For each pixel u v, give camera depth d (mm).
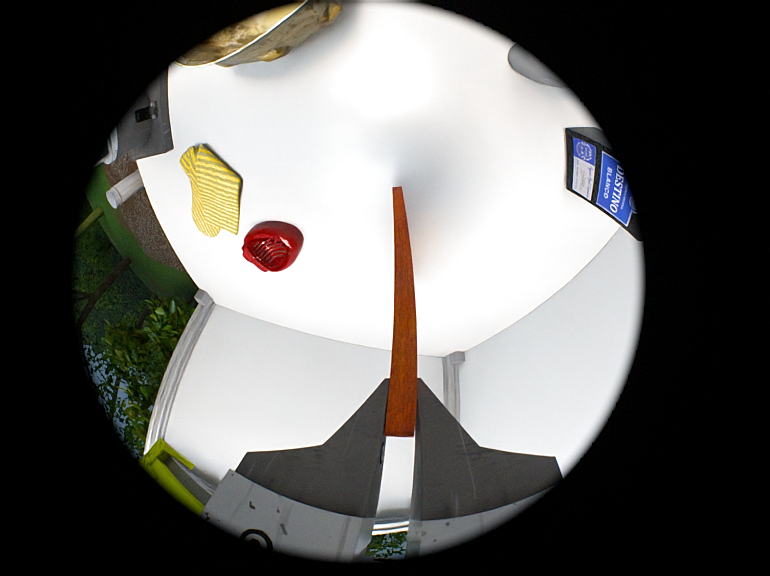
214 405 324
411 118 119
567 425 111
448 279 272
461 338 436
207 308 458
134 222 1337
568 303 209
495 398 320
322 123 132
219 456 238
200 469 186
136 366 1230
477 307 319
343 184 182
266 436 320
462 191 164
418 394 61
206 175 156
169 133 109
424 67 77
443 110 106
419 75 85
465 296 298
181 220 238
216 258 313
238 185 178
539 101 60
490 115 95
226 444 268
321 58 79
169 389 270
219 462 226
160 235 1509
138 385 931
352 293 336
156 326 1339
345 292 336
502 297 285
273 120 127
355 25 50
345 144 147
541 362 237
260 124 130
